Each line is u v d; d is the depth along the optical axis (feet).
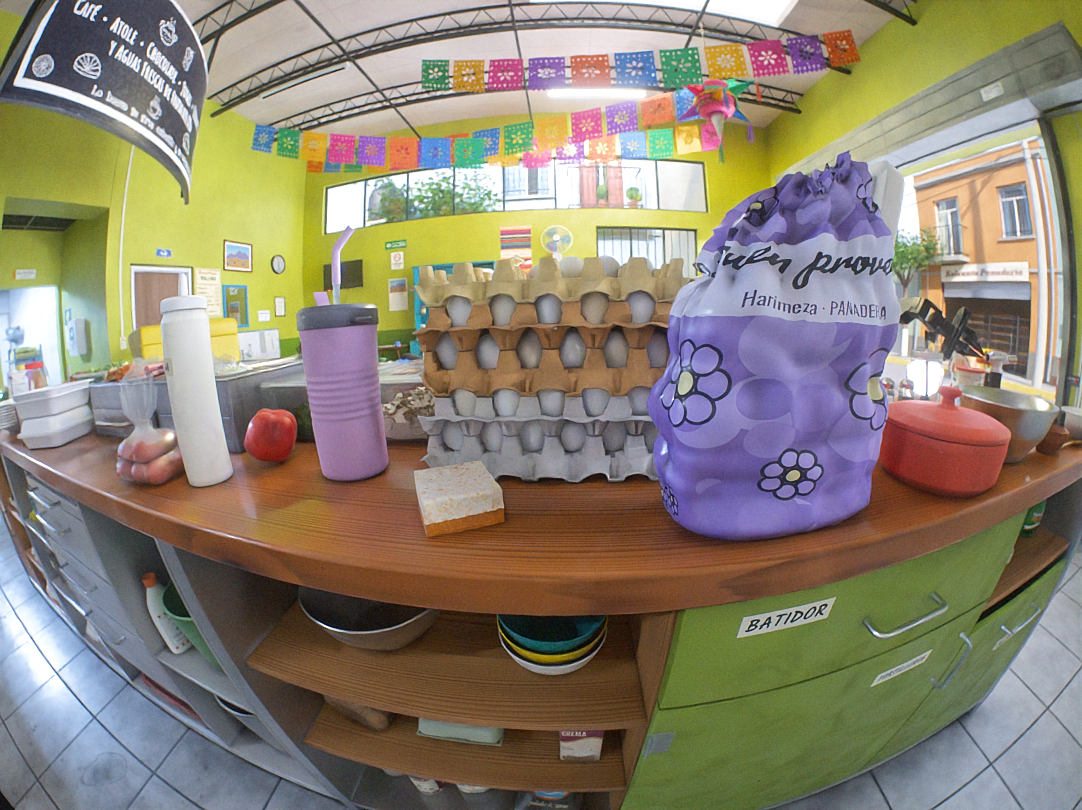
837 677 1.009
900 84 5.986
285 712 1.351
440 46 9.693
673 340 0.937
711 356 0.847
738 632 0.944
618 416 1.305
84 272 6.275
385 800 1.589
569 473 1.397
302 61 8.644
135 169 6.402
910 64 5.224
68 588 1.614
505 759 1.505
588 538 0.997
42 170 2.942
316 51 8.357
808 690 1.021
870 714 1.101
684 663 0.976
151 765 1.033
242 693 1.212
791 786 1.279
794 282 0.815
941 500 0.877
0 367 2.804
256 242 13.456
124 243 6.769
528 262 16.826
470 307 1.296
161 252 8.417
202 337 1.150
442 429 1.502
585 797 1.757
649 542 0.959
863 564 0.811
